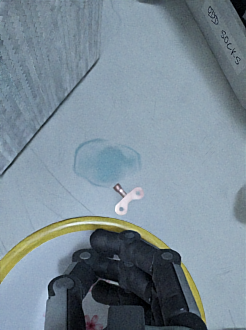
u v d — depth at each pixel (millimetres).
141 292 207
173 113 394
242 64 369
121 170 370
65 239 305
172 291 164
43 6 214
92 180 363
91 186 362
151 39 414
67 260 323
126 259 215
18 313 305
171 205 368
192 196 373
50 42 254
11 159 341
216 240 365
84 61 350
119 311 123
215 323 344
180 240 360
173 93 400
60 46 275
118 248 215
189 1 419
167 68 407
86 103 383
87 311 326
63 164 363
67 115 377
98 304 328
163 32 418
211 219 370
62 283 199
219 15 373
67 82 344
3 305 291
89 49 340
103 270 225
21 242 293
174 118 393
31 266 302
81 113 380
